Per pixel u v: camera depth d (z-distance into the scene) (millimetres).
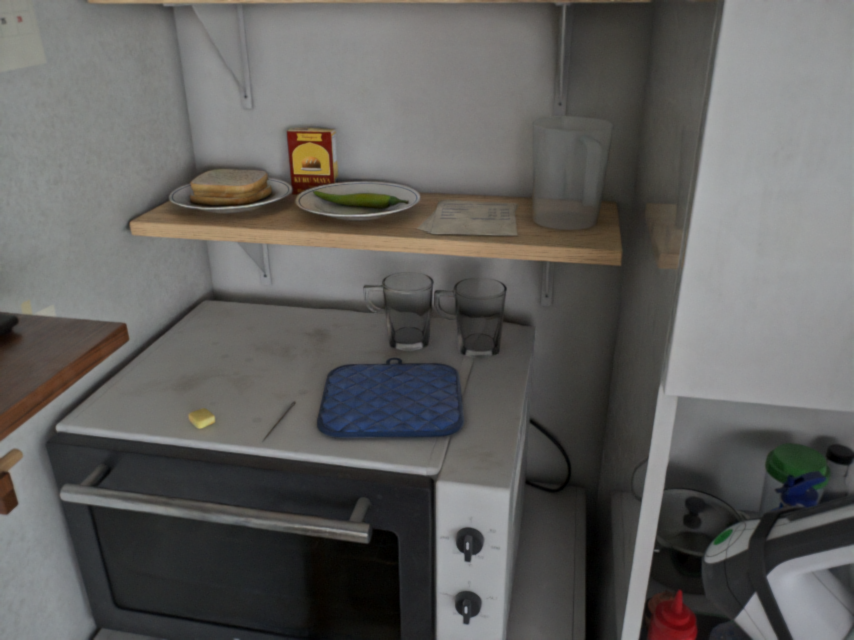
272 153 1254
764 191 569
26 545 946
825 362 617
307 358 1118
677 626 884
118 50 1052
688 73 658
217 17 1097
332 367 1091
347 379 1035
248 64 1197
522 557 1232
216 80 1219
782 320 609
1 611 912
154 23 1134
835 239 574
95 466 935
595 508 1430
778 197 569
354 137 1213
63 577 1025
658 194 811
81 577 1065
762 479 1303
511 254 990
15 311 894
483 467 865
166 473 915
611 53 1080
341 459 884
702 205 583
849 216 564
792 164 557
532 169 1176
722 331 624
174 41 1193
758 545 646
